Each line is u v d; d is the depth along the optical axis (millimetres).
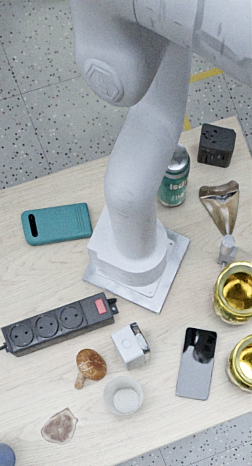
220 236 852
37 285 816
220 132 800
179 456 1800
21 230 812
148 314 839
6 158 1717
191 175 845
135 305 836
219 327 853
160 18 305
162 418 843
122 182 548
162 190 786
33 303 816
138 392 804
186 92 528
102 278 819
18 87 1719
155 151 554
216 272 852
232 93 1809
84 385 827
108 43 349
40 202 816
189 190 845
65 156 1741
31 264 815
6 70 1714
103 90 389
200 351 840
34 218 798
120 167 544
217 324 853
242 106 1814
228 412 857
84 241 825
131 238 668
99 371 791
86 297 788
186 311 846
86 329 803
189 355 838
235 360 756
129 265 750
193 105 1793
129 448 837
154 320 840
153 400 841
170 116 550
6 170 1717
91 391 829
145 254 735
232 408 858
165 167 582
